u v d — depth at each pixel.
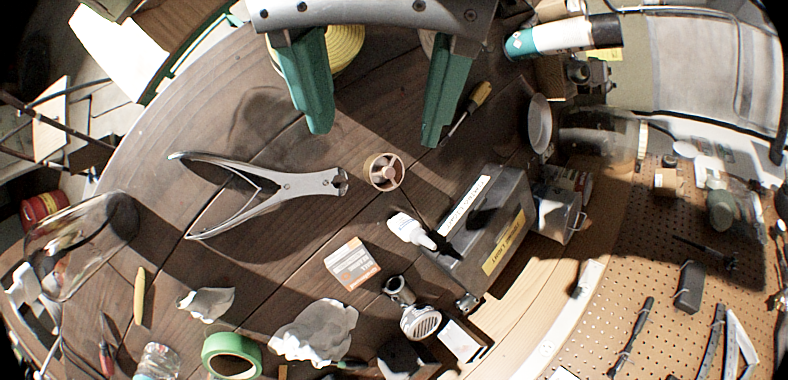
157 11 0.123
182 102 0.132
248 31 0.145
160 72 0.189
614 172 0.480
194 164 0.158
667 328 0.151
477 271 0.312
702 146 0.240
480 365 0.366
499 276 0.517
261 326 0.240
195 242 0.174
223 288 0.200
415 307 0.358
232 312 0.213
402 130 0.276
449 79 0.085
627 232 0.349
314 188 0.221
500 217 0.302
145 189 0.127
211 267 0.190
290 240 0.239
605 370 0.199
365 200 0.277
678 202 0.262
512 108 0.385
